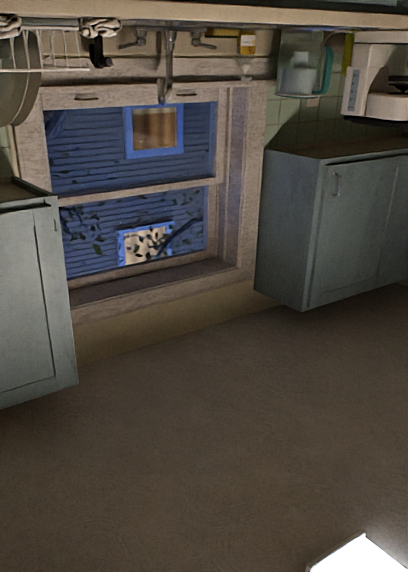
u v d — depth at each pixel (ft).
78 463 5.748
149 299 7.617
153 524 5.033
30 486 5.443
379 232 8.248
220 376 7.280
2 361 5.577
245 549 4.796
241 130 7.408
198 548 4.800
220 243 8.499
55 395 6.845
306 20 4.697
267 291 8.511
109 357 7.684
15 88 4.382
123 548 4.790
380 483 5.538
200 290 8.076
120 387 7.020
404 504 5.289
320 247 7.585
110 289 7.521
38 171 6.006
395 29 5.900
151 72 6.251
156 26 5.689
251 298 8.838
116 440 6.087
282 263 8.064
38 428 6.258
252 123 7.354
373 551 4.553
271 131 7.628
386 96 6.050
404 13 5.482
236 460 5.818
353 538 4.658
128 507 5.213
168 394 6.894
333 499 5.336
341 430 6.292
